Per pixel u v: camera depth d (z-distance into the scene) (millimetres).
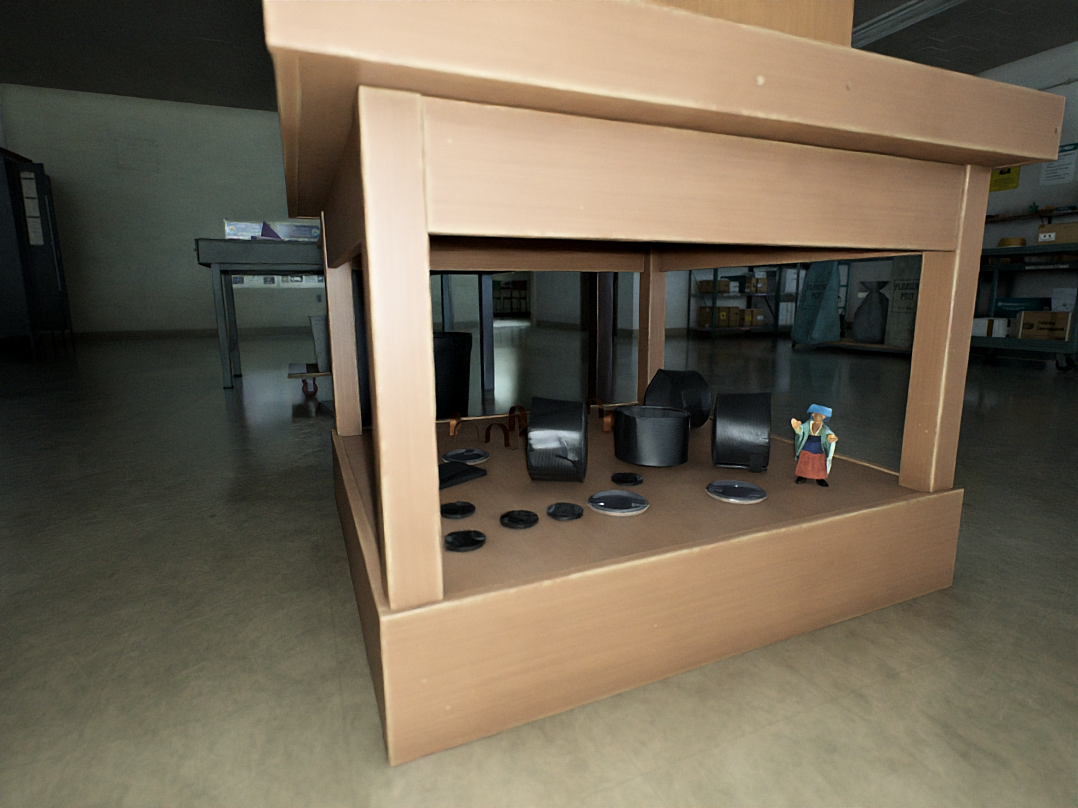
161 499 1537
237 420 2508
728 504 967
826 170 799
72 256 7203
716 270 6750
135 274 7491
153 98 7249
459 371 2341
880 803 607
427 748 672
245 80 6670
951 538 1028
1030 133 842
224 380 3357
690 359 4668
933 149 815
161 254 7569
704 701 761
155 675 822
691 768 654
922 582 1013
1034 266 5734
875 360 4501
